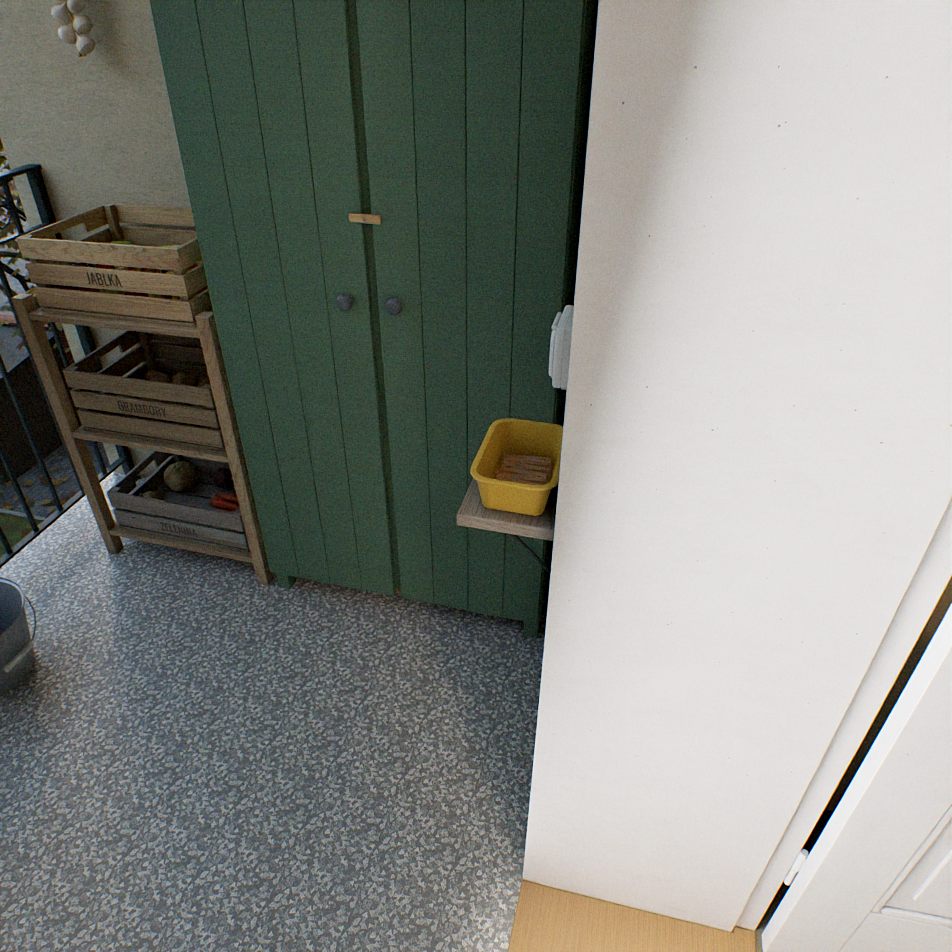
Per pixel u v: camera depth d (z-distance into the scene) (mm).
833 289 641
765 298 662
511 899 1387
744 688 955
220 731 1705
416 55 1187
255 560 2074
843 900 1124
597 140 623
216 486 2360
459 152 1260
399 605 2059
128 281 1658
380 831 1503
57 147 1923
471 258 1366
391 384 1577
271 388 1671
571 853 1312
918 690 849
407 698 1790
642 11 559
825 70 549
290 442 1751
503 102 1194
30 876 1410
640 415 765
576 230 1404
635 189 638
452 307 1434
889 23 521
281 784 1592
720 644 921
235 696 1791
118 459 2511
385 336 1512
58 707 1756
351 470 1750
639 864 1274
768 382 707
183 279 1616
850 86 551
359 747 1672
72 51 1757
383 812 1538
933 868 1042
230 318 1589
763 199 614
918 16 514
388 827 1510
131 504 2115
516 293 1382
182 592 2100
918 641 1152
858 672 888
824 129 572
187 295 1638
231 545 2099
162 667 1866
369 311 1490
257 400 1703
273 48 1238
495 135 1228
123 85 1775
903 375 667
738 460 764
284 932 1334
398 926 1345
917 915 1109
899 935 1146
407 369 1545
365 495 1785
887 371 669
